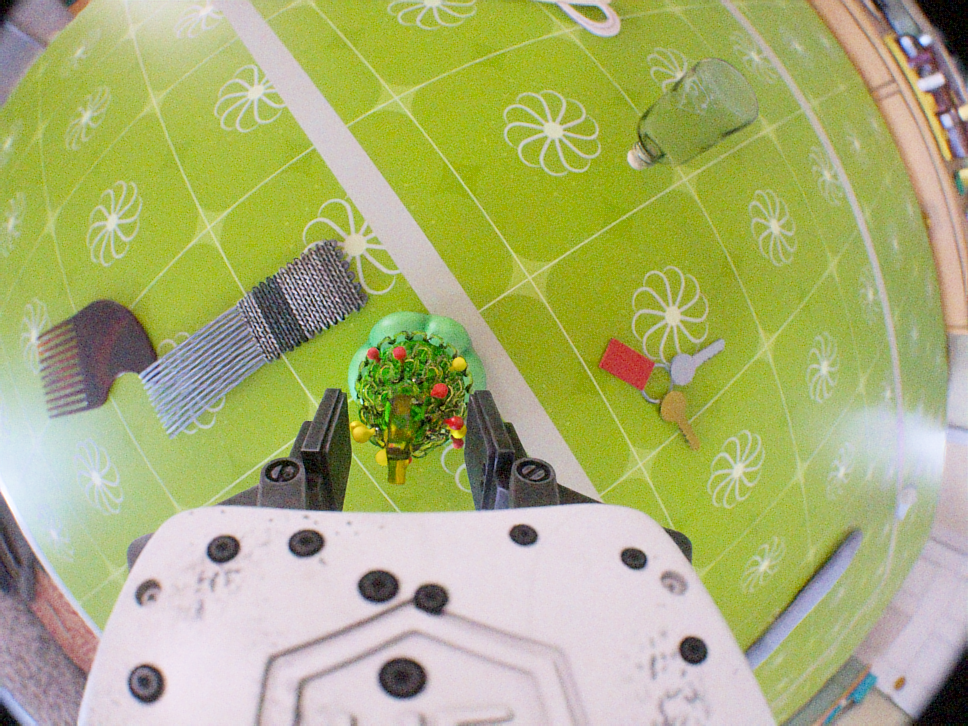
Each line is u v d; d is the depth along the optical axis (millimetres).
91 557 195
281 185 194
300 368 204
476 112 200
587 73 204
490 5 193
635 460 228
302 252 199
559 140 206
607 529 59
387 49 191
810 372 241
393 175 200
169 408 197
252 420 203
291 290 196
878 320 252
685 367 222
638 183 213
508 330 213
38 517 185
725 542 245
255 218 194
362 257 202
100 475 193
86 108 162
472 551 53
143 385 193
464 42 195
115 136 172
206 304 195
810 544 264
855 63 260
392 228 202
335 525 55
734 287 226
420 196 202
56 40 132
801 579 270
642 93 208
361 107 194
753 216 224
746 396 234
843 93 230
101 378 186
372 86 193
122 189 179
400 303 206
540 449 221
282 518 55
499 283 210
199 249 191
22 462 180
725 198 220
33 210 164
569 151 208
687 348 225
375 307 205
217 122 184
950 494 759
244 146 188
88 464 191
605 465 226
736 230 223
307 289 196
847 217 237
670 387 225
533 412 218
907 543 330
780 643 270
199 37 171
